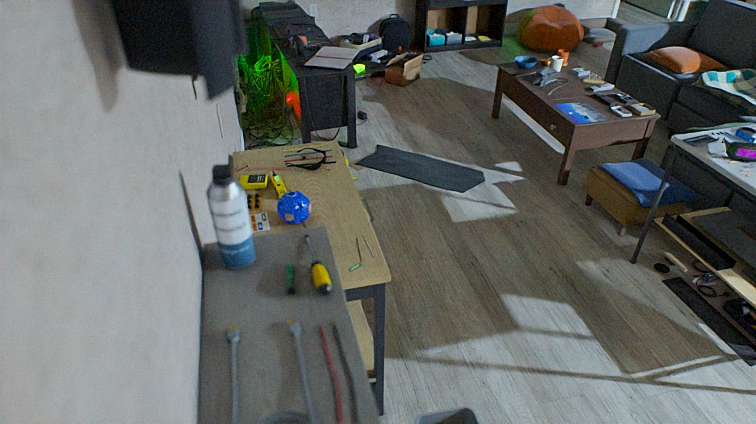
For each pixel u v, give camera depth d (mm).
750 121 3189
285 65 3718
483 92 4589
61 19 425
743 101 3266
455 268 2685
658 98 3868
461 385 2105
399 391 2082
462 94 4552
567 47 5372
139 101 665
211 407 745
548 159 3615
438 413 1697
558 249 2812
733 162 2109
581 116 3164
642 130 3237
